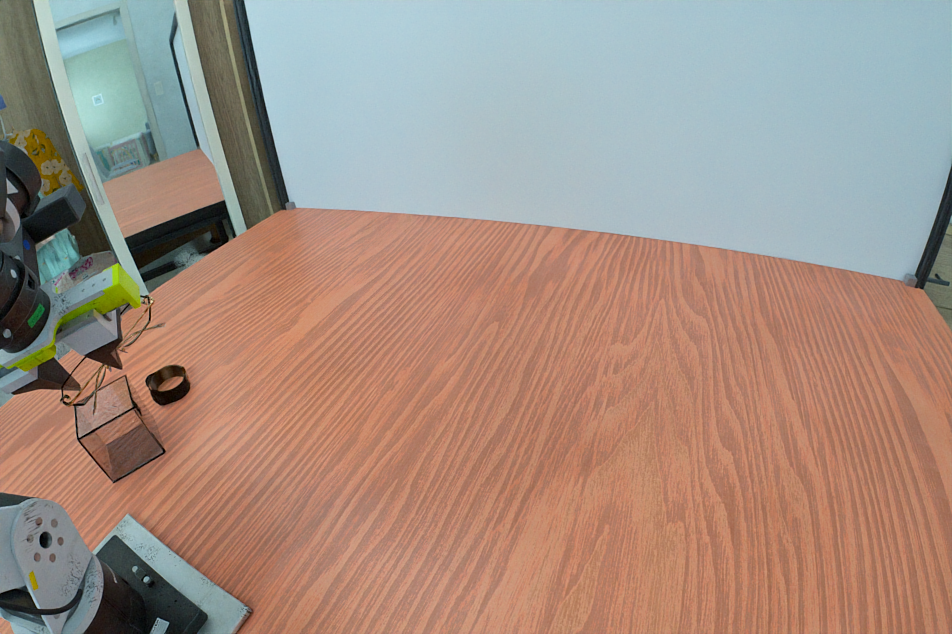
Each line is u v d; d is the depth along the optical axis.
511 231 0.854
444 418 0.478
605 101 0.685
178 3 0.826
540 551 0.341
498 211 0.888
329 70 0.850
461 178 0.879
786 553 0.297
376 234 0.902
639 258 0.728
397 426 0.474
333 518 0.383
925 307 0.529
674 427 0.431
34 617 0.185
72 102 0.730
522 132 0.776
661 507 0.359
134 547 0.341
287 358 0.588
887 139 0.504
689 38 0.573
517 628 0.289
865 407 0.402
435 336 0.601
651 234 0.781
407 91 0.815
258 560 0.346
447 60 0.750
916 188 0.513
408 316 0.646
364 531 0.370
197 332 0.663
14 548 0.180
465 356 0.561
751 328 0.546
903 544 0.266
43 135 1.050
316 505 0.395
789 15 0.485
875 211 0.569
